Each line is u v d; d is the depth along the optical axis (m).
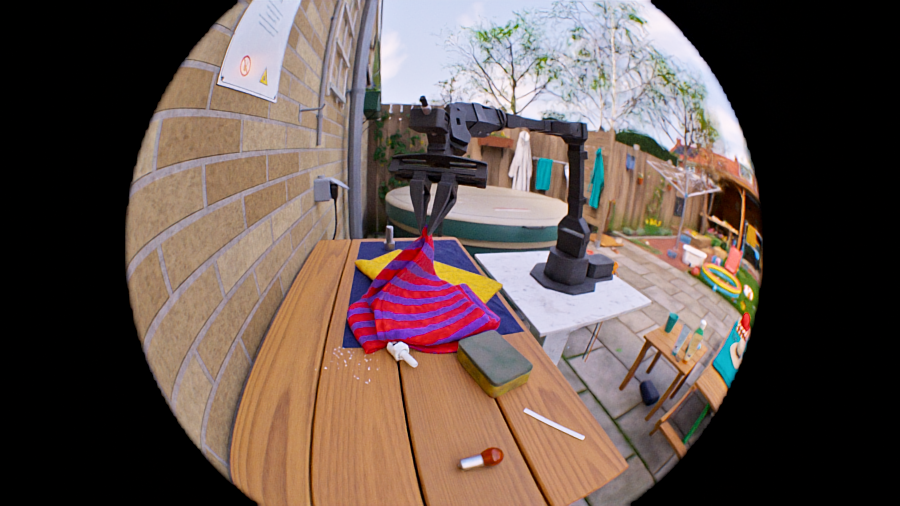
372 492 0.156
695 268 2.666
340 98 1.003
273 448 0.171
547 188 3.923
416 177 0.389
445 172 0.386
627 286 0.689
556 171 3.980
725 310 1.661
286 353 0.327
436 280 0.513
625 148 4.124
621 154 4.148
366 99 1.722
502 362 0.316
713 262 3.115
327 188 0.798
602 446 0.194
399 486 0.169
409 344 0.375
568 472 0.172
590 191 3.825
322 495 0.135
